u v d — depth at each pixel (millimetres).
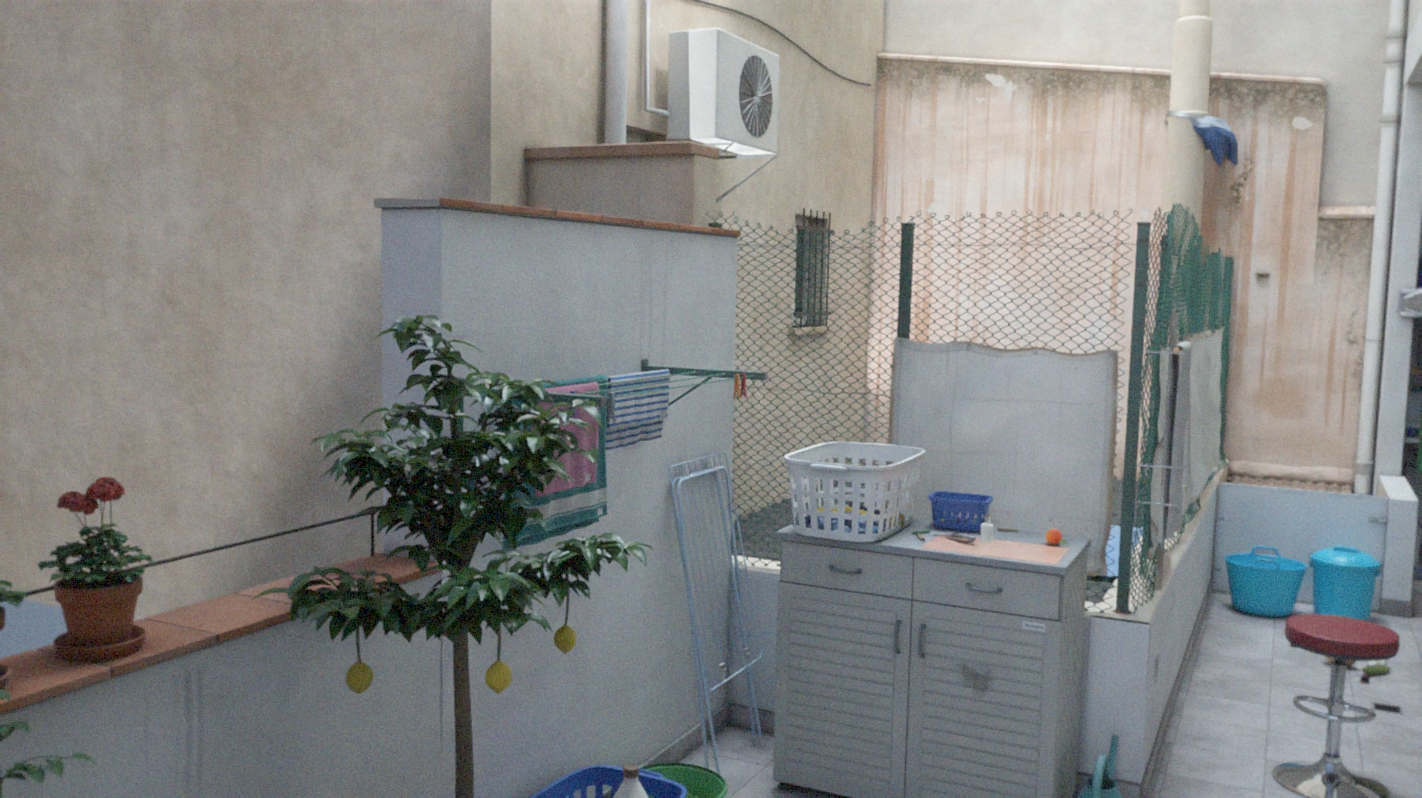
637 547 2811
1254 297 7955
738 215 6946
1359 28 7685
